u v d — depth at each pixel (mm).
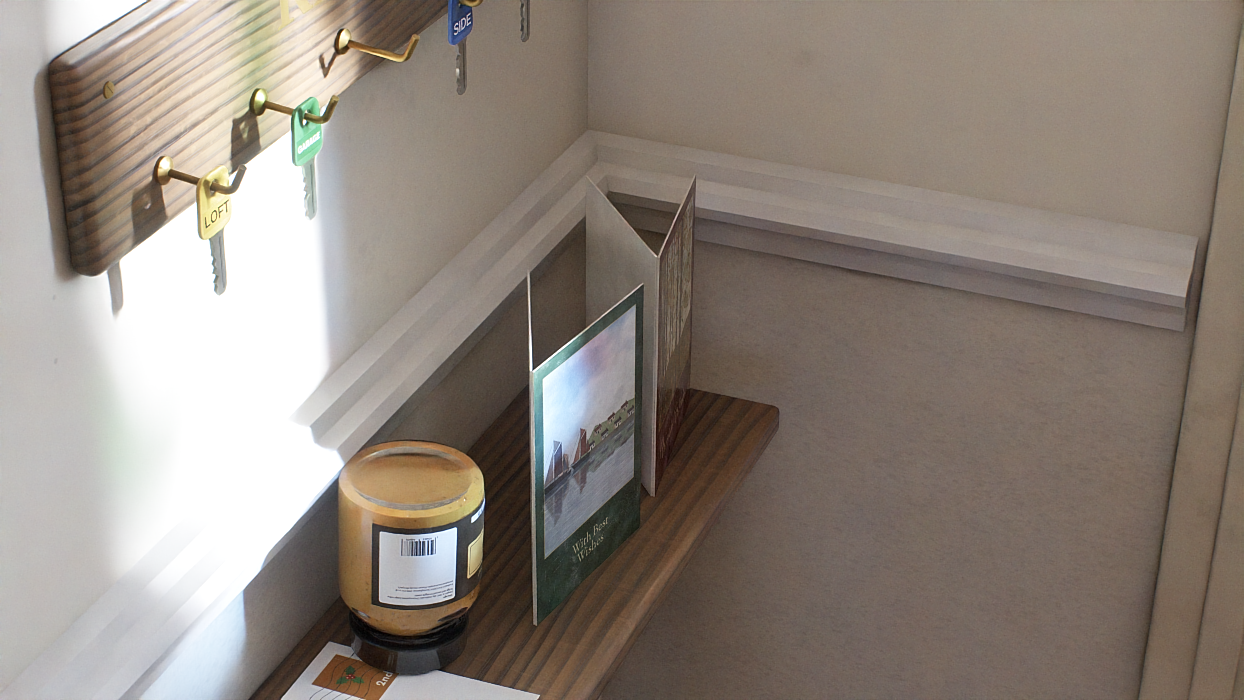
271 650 1106
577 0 1314
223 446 1021
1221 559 1313
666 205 1347
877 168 1308
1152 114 1229
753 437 1303
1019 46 1240
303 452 1071
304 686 1096
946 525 1403
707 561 1487
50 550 903
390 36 1066
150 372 949
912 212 1300
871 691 1485
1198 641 1347
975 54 1253
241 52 940
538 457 1096
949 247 1288
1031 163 1270
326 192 1066
